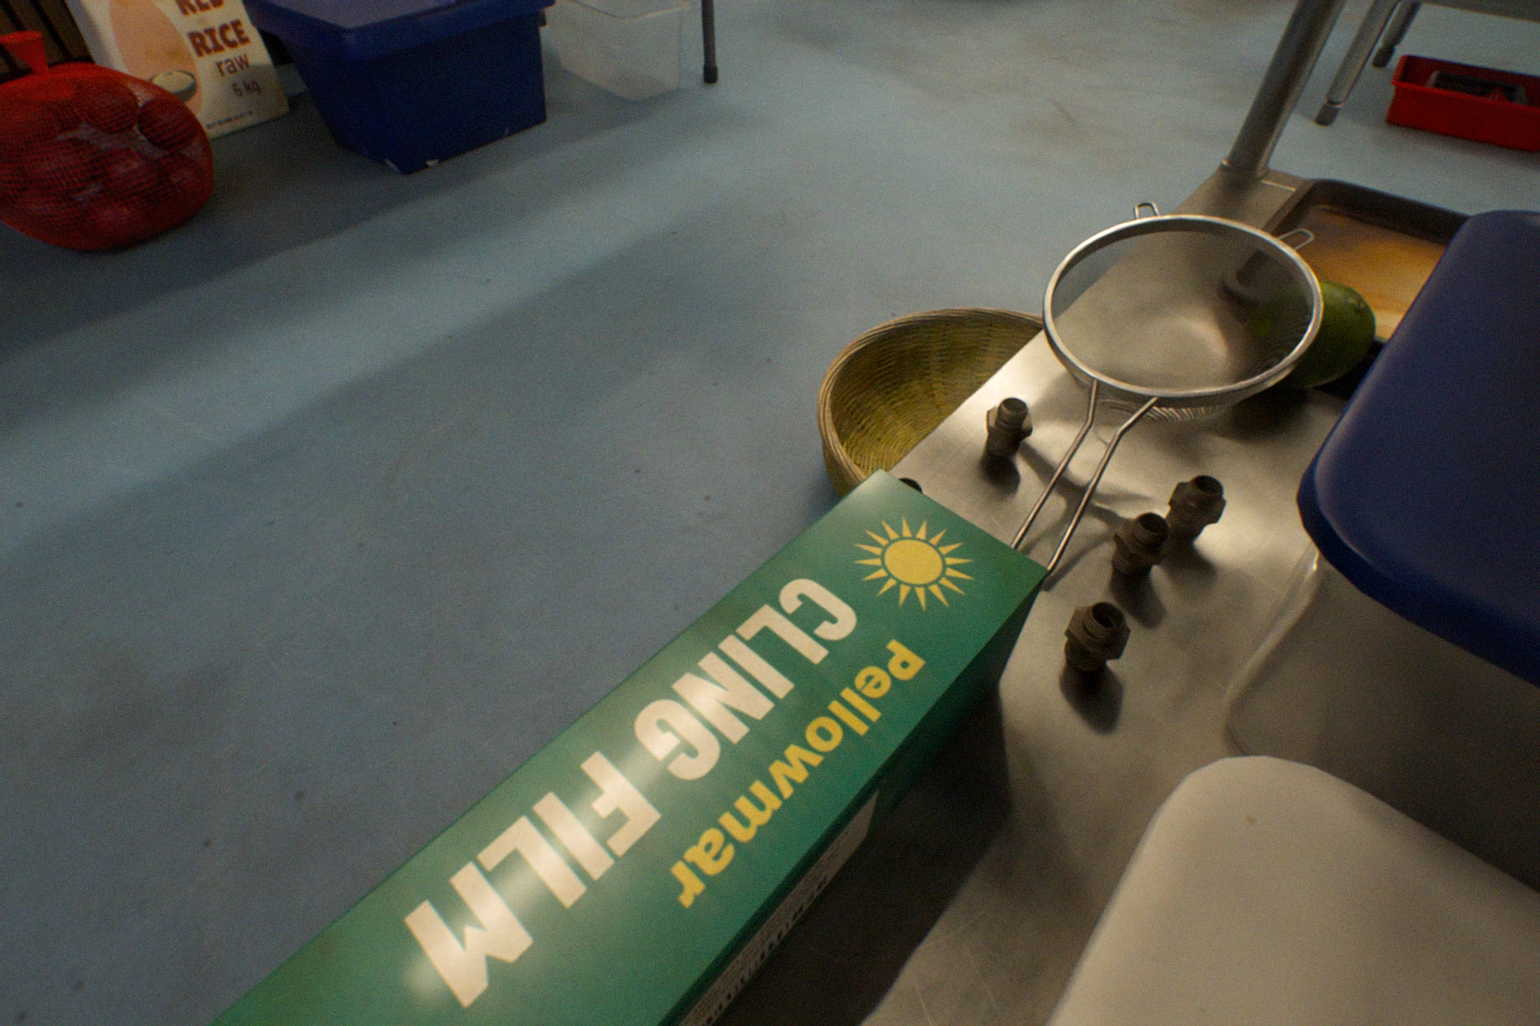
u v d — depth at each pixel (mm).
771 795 245
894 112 1470
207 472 775
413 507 746
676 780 248
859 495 338
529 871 229
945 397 867
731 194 1220
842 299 1013
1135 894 212
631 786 247
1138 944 204
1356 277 620
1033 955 292
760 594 300
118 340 928
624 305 996
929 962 290
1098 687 372
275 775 561
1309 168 1319
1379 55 1680
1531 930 208
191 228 1120
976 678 312
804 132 1397
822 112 1465
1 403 844
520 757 573
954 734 352
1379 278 619
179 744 576
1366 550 234
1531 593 225
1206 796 232
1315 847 223
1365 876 217
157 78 1235
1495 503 250
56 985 469
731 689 271
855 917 300
